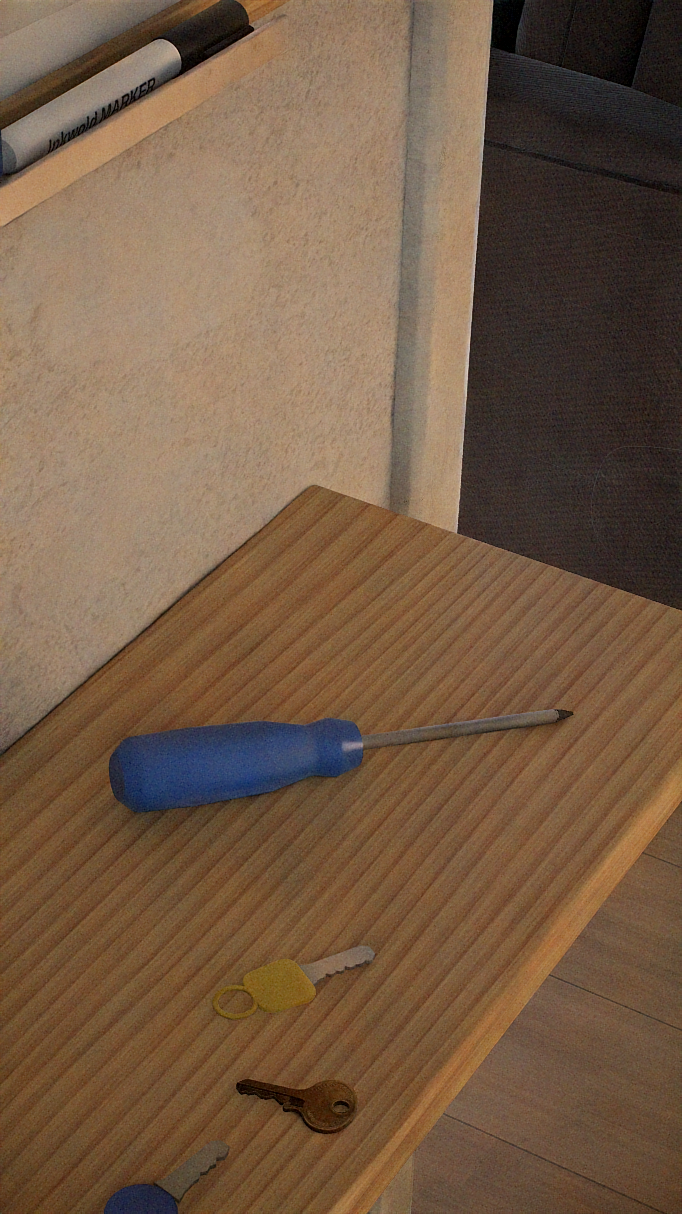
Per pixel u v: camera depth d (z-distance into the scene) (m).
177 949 0.916
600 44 2.332
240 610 1.093
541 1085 2.056
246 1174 0.828
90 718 1.027
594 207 2.206
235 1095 0.857
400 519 1.156
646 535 2.358
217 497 1.102
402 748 1.017
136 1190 0.818
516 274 2.283
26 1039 0.876
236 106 1.007
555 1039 2.099
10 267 0.903
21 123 0.816
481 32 1.148
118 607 1.056
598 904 0.966
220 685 1.048
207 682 1.049
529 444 2.371
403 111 1.140
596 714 1.039
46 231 0.916
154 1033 0.880
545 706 1.043
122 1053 0.872
